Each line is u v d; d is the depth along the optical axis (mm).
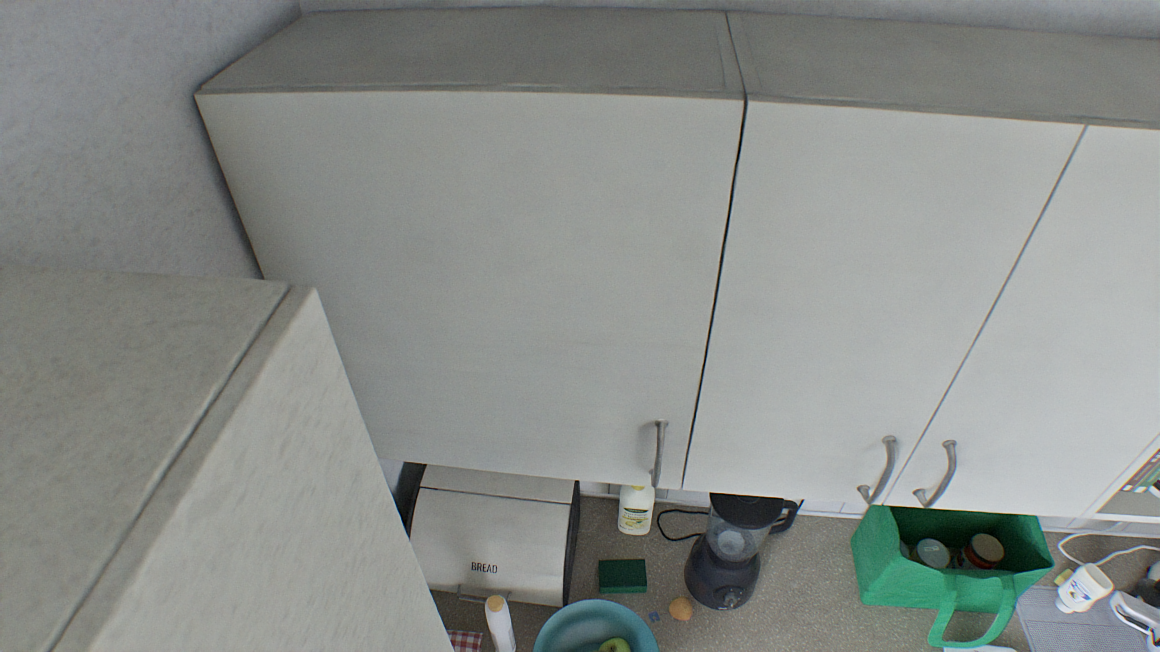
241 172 763
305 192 770
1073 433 856
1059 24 789
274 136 722
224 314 395
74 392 347
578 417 981
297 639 413
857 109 606
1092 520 1475
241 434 342
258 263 891
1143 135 572
